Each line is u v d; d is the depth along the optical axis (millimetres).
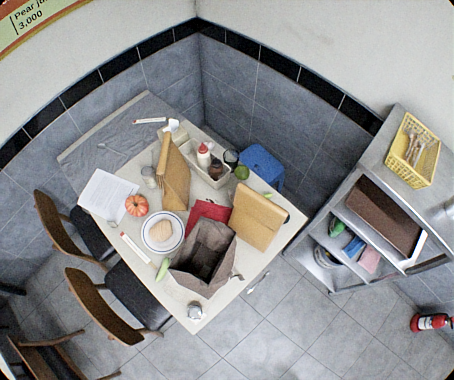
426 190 638
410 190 638
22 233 1323
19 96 838
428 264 672
